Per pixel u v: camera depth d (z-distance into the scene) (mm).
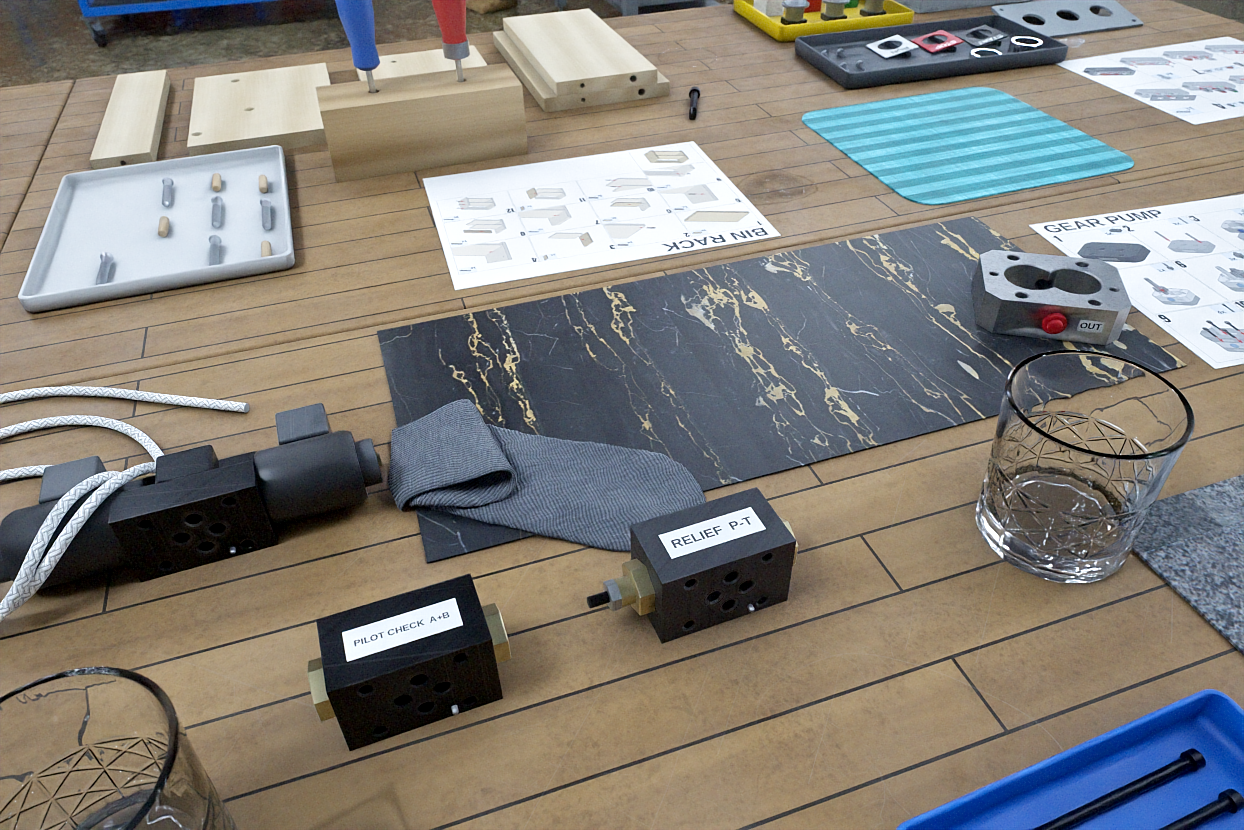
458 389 590
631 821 364
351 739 385
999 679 413
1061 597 449
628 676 417
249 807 371
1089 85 1026
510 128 876
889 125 937
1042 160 862
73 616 450
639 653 427
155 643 436
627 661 424
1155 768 375
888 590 455
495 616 402
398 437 547
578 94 986
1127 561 467
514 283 699
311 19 4504
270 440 555
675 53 1142
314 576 468
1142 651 424
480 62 1076
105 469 497
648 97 1016
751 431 552
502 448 535
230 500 463
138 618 448
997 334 631
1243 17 4275
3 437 558
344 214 798
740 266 711
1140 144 892
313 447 483
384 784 378
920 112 965
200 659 429
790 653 426
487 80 865
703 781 376
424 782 378
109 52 4127
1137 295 670
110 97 1047
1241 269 697
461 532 489
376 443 551
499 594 457
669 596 411
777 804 368
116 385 603
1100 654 423
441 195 824
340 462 480
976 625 437
